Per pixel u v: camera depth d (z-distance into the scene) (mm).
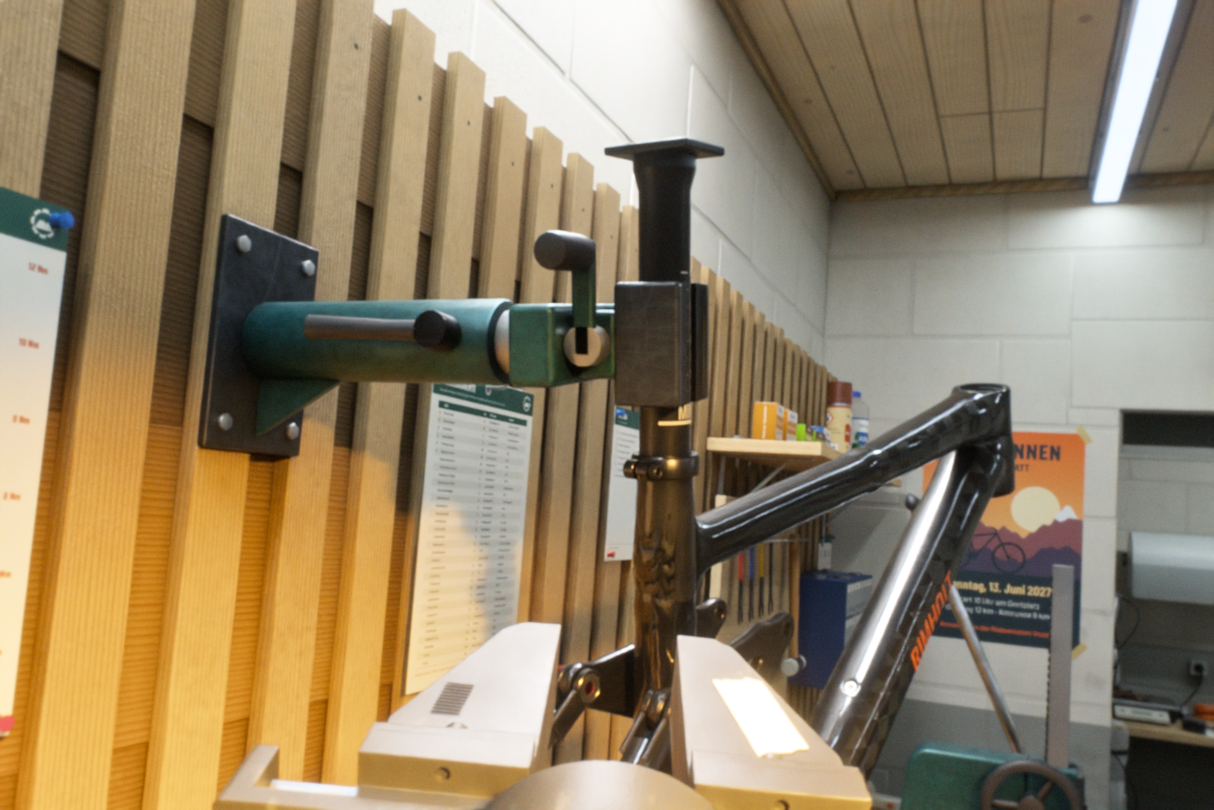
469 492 995
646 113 1616
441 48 1051
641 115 1595
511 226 1086
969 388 1056
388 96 888
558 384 581
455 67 979
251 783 197
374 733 206
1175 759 4820
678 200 586
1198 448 5030
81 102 612
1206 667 4767
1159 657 4891
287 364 695
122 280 621
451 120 974
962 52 2153
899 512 2955
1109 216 2821
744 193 2186
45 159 591
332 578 845
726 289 1871
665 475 596
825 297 3112
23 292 559
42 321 571
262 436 728
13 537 558
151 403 668
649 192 588
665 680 611
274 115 741
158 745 666
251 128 719
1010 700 2786
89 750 610
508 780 199
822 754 224
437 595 946
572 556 1287
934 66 2228
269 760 205
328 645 843
